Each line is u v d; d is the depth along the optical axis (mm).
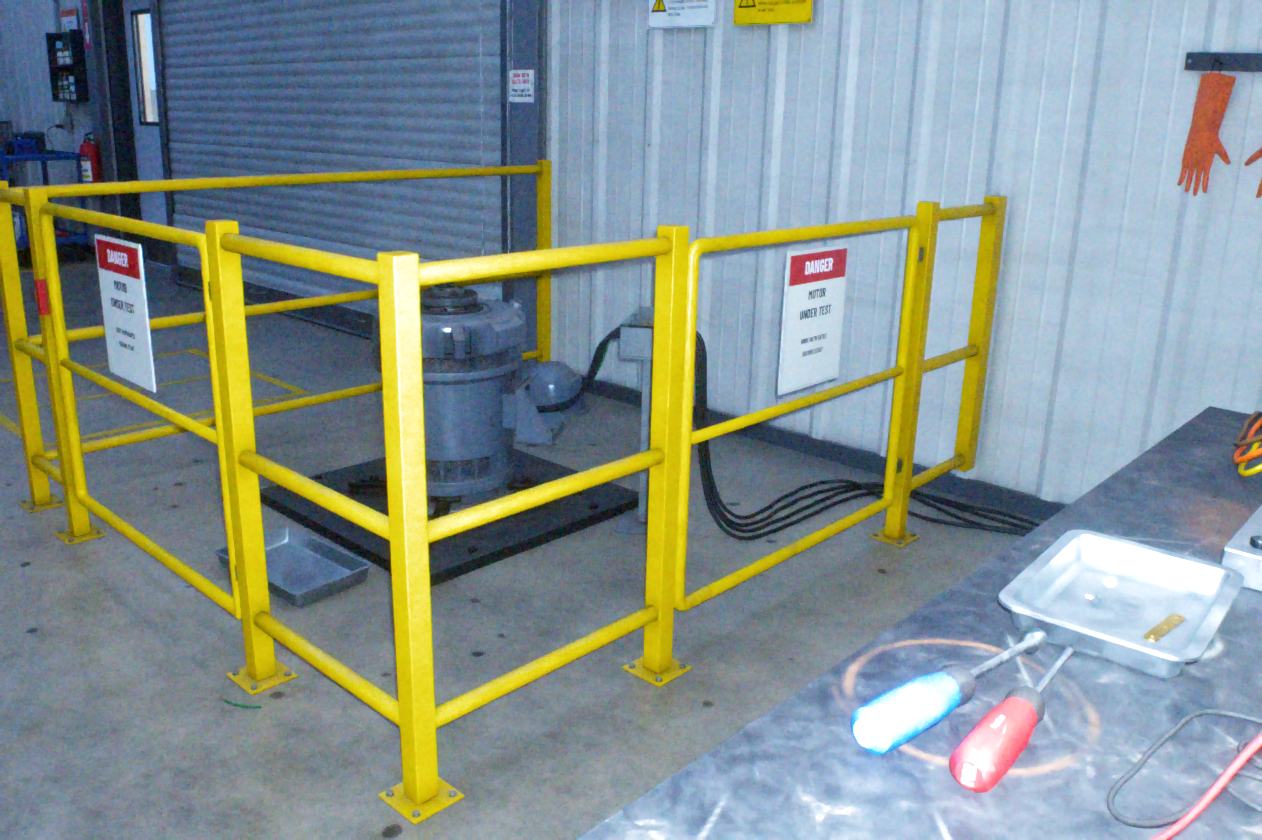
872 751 644
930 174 3498
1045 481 3413
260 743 2134
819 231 2552
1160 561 885
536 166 4599
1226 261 2922
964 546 3217
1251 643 792
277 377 4969
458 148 5040
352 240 5808
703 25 3983
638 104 4317
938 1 3345
